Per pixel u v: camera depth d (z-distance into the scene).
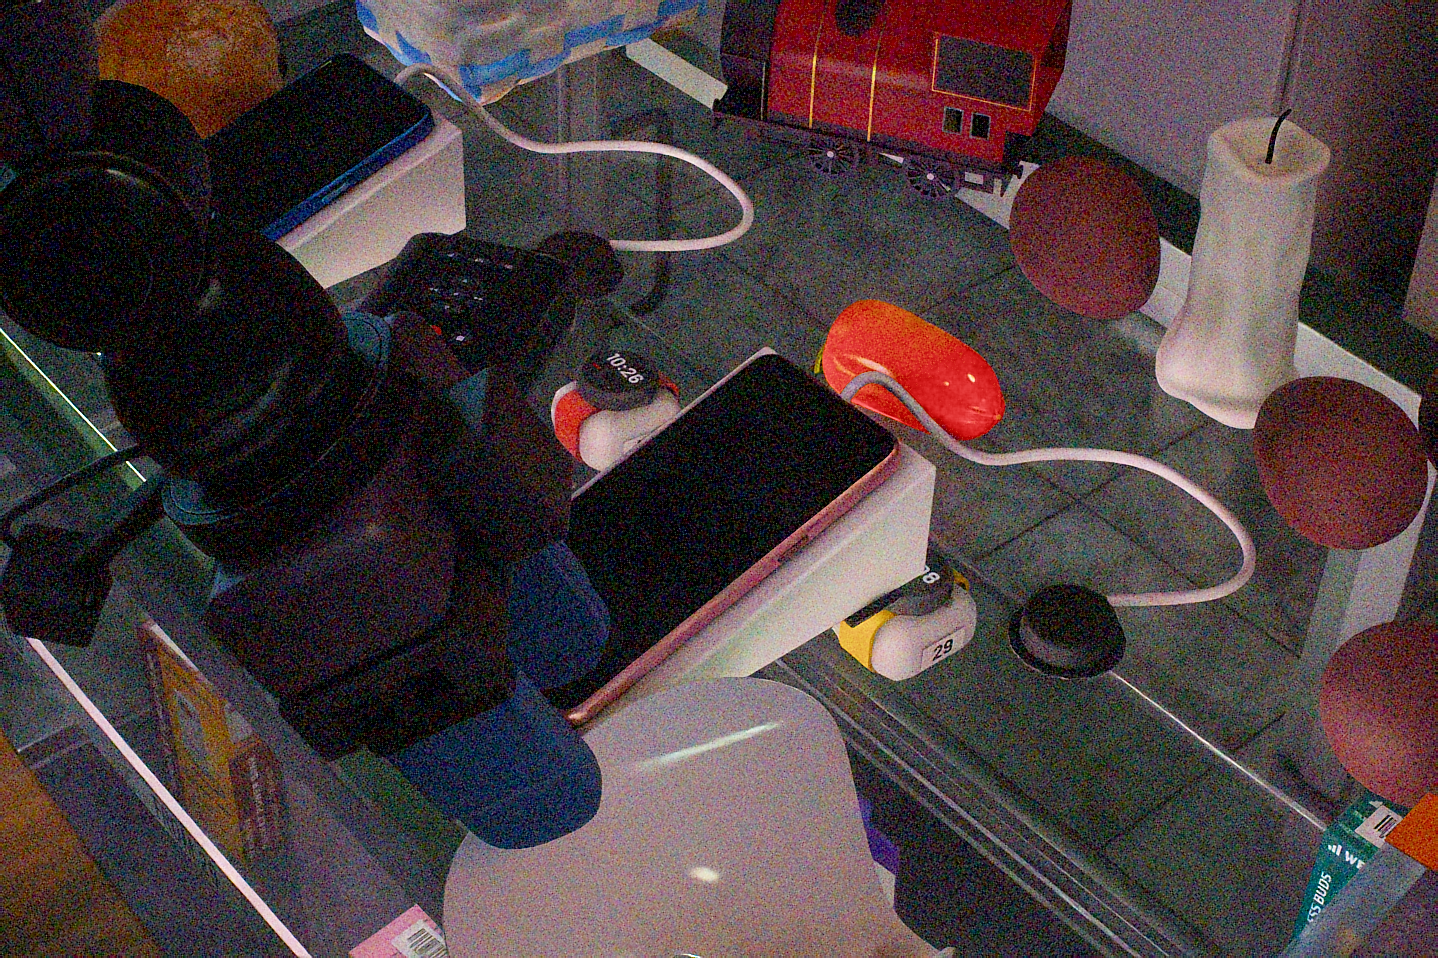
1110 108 2.496
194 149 0.512
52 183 0.476
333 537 0.511
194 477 0.525
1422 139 2.560
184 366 0.507
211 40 0.997
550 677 0.629
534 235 1.390
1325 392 0.815
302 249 0.922
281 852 1.296
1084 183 0.913
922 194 1.004
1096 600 0.793
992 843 1.308
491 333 0.860
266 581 0.517
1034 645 0.783
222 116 1.005
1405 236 2.658
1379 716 0.706
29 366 0.928
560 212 1.397
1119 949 1.252
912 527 0.796
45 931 0.657
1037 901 1.284
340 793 0.751
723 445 0.798
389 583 0.513
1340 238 2.545
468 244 0.904
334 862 1.291
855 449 0.787
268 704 0.772
